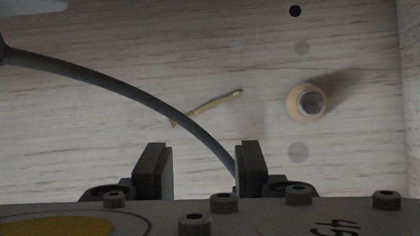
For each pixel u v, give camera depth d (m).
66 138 0.380
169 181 0.168
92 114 0.378
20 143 0.383
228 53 0.370
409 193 0.356
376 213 0.091
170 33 0.373
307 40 0.366
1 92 0.384
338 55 0.364
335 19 0.364
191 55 0.372
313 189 0.134
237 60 0.370
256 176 0.142
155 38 0.374
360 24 0.363
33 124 0.382
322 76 0.365
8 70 0.383
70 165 0.380
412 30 0.325
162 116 0.374
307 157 0.366
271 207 0.095
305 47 0.366
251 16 0.369
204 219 0.077
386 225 0.082
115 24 0.377
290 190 0.097
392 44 0.361
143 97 0.300
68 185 0.380
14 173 0.384
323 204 0.098
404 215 0.090
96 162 0.379
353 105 0.363
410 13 0.326
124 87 0.289
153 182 0.145
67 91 0.380
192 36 0.372
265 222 0.083
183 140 0.373
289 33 0.367
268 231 0.079
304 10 0.366
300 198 0.097
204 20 0.371
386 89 0.361
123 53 0.376
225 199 0.090
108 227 0.082
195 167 0.373
